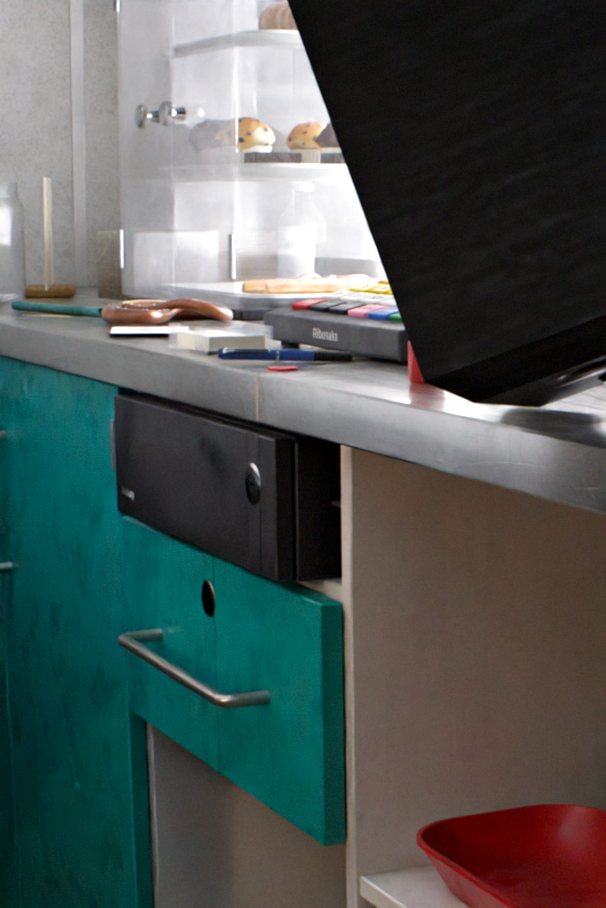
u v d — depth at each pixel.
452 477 1.539
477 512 1.558
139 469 1.801
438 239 0.996
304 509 1.536
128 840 2.014
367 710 1.540
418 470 1.522
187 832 2.020
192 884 2.035
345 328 1.686
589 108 0.981
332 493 1.546
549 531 1.597
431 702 1.570
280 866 2.086
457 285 0.998
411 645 1.550
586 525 1.615
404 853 1.585
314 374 1.524
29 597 2.255
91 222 3.112
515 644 1.601
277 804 1.634
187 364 1.663
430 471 1.528
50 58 3.021
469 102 0.986
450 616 1.564
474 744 1.600
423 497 1.529
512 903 1.382
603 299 0.992
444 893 1.529
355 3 0.985
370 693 1.539
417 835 1.528
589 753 1.662
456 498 1.545
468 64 0.984
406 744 1.565
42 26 3.003
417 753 1.573
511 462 1.189
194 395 1.655
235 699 1.605
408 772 1.572
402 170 0.993
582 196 0.987
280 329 1.811
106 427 1.935
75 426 2.027
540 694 1.624
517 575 1.589
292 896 2.101
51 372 2.086
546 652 1.619
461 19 0.982
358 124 0.993
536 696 1.622
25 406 2.190
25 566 2.257
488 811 1.620
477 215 0.992
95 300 2.671
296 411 1.467
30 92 3.015
